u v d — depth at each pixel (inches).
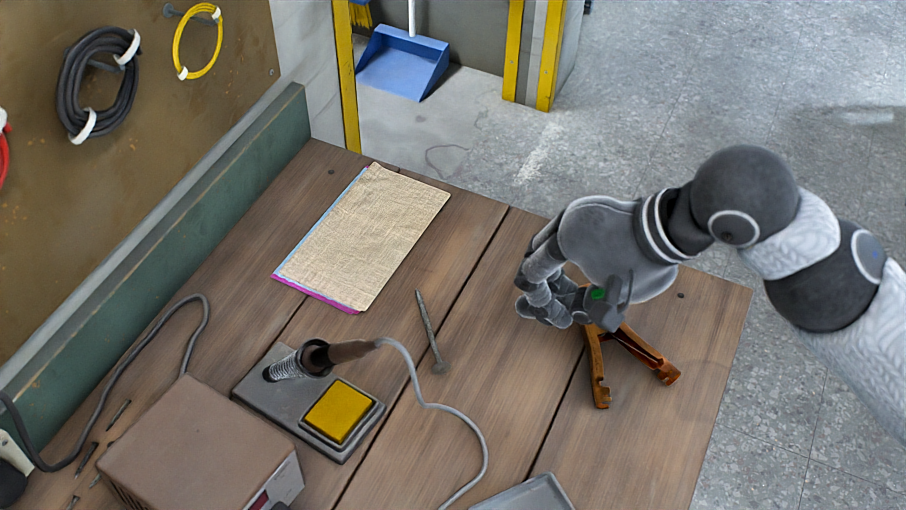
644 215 26.04
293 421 34.09
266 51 39.14
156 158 34.27
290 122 43.24
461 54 106.89
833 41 113.69
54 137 28.62
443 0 102.16
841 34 114.83
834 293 23.67
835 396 77.06
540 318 32.60
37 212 29.07
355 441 33.59
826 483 71.39
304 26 42.72
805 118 102.86
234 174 39.95
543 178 94.93
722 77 107.77
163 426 30.17
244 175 40.83
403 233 41.24
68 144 29.35
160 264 36.81
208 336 37.29
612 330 26.20
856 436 74.39
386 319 38.09
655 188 94.28
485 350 37.13
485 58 105.67
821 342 25.01
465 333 37.70
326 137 49.43
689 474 33.43
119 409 34.80
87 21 28.19
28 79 26.69
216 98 36.73
